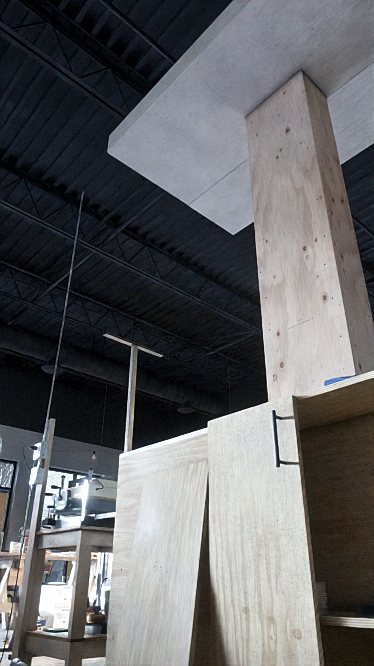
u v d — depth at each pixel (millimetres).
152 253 6631
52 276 6536
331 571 1403
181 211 5835
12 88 4396
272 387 1827
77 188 5559
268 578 1233
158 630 1403
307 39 2215
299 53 2275
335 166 2185
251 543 1308
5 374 10015
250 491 1368
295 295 1891
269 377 1855
